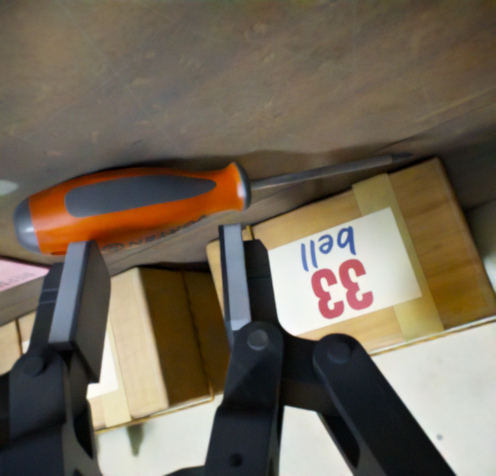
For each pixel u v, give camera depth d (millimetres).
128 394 287
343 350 121
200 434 480
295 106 171
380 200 258
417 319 244
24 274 252
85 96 136
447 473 103
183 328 309
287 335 133
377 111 191
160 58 129
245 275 142
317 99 171
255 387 118
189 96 149
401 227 253
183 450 485
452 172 292
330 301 259
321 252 264
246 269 148
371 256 255
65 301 140
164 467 491
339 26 137
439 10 142
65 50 118
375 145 223
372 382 117
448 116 214
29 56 116
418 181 253
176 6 114
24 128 142
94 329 148
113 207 163
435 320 241
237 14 122
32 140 148
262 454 103
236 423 107
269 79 152
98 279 157
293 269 268
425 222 249
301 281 266
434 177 251
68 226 161
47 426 115
